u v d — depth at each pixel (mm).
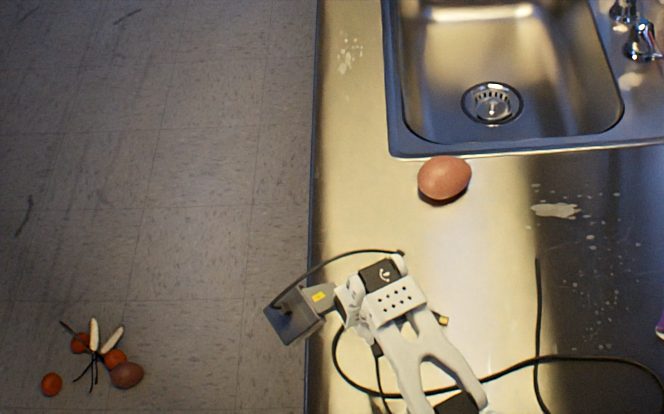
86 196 2423
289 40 2956
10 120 2667
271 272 2220
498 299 1098
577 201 1222
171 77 2820
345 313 793
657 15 1546
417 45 1784
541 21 1826
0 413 1881
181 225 2343
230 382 1969
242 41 2957
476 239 1175
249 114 2681
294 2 3121
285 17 3055
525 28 1824
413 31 1809
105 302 2142
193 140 2596
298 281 756
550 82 1692
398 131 1337
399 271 785
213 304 2142
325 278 1130
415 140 1322
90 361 2005
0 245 2279
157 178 2478
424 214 1212
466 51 1773
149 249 2278
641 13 1546
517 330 1061
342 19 1558
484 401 720
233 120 2661
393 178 1265
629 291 1100
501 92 1682
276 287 2183
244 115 2678
